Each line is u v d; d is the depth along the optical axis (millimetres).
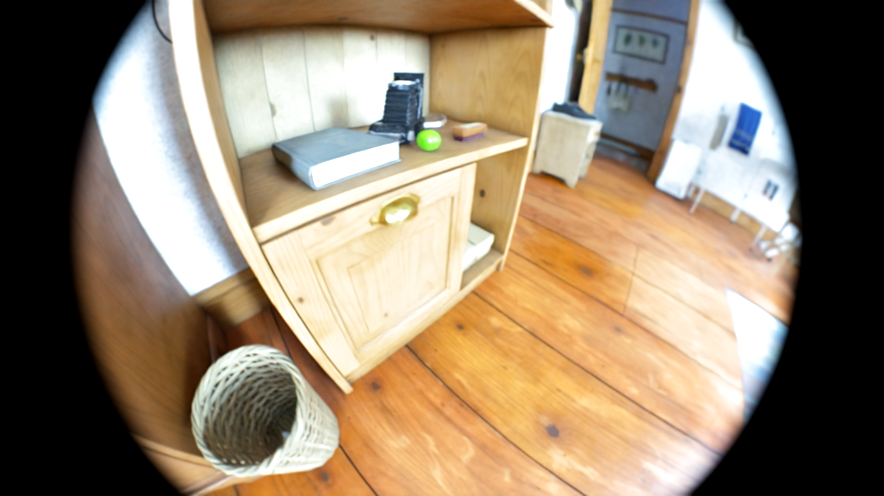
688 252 912
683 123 1392
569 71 1525
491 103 585
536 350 575
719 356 429
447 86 662
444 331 633
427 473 337
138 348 172
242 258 550
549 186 1477
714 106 1099
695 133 1336
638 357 512
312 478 298
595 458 322
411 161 362
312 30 400
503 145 481
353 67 518
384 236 356
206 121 130
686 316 596
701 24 848
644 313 639
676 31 1550
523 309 693
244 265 562
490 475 330
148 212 318
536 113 512
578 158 1364
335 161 283
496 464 348
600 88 2734
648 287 737
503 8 325
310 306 296
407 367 540
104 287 143
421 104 498
